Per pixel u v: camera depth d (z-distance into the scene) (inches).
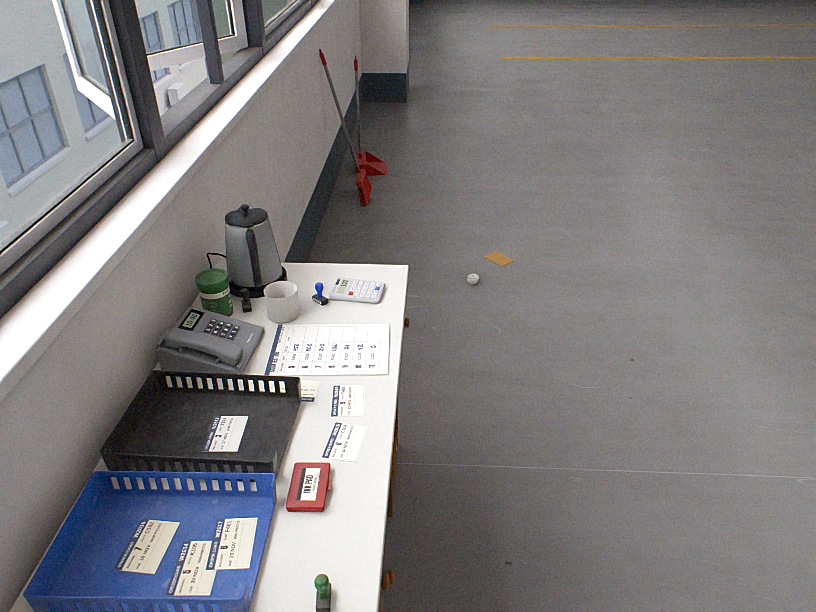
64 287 49.61
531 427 97.92
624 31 344.47
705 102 236.80
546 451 93.83
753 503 86.09
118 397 57.53
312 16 145.26
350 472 51.63
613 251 143.73
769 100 238.01
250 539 46.25
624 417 99.67
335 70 173.59
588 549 80.23
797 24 354.28
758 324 120.15
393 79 235.06
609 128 213.57
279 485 50.57
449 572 77.64
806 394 104.01
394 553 79.83
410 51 309.11
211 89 89.52
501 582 76.53
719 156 191.62
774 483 88.90
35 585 41.47
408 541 81.25
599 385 105.94
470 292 129.83
